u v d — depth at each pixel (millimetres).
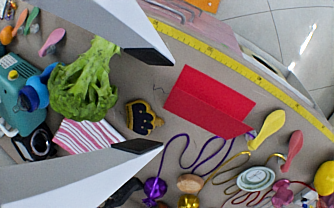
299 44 975
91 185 55
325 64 964
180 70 341
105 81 317
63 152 594
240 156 407
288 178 408
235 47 495
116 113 430
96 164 67
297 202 418
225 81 329
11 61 369
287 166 343
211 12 1039
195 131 401
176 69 342
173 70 344
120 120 438
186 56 325
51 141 545
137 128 425
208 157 430
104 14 54
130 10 63
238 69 311
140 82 374
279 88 307
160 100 383
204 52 312
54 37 350
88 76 296
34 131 481
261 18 978
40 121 458
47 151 524
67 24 343
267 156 388
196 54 318
